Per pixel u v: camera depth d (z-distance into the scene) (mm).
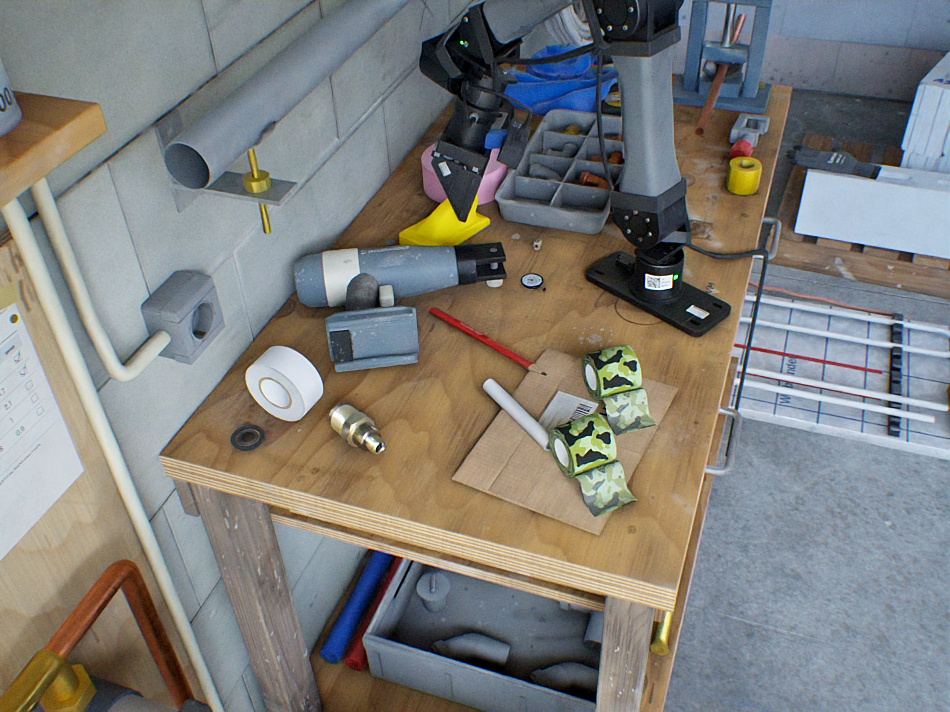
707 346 1157
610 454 974
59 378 851
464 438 1051
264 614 1223
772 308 2577
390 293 1186
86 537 931
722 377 1113
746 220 1369
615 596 925
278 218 1206
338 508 993
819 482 2134
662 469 1005
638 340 1170
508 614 1602
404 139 1543
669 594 894
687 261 1296
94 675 988
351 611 1593
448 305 1239
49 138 554
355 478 1011
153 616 957
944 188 2481
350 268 1200
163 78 938
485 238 1357
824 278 2723
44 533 872
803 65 3584
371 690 1519
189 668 1174
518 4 1123
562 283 1267
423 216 1408
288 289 1268
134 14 880
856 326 2505
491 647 1509
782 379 2316
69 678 841
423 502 982
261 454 1043
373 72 1386
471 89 1253
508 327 1199
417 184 1480
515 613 1603
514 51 1244
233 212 1104
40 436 841
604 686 1043
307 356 1169
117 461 923
